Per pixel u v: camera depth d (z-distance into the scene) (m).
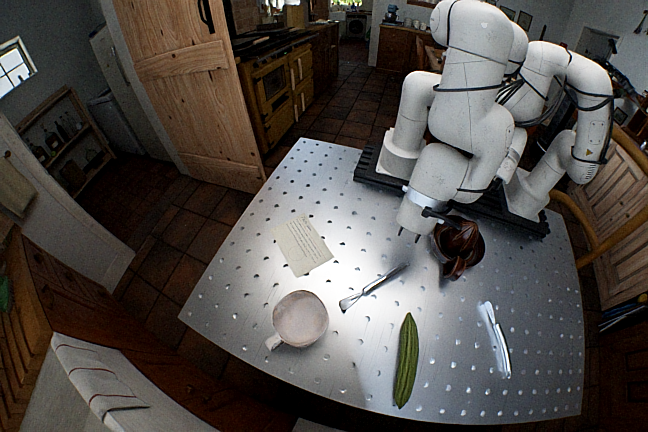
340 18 4.977
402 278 0.449
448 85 0.216
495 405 0.247
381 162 0.596
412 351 0.322
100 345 0.375
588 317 0.751
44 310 0.249
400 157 0.522
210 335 0.373
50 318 0.250
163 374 0.495
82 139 1.626
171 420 0.263
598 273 0.894
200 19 0.599
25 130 0.813
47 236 0.565
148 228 1.367
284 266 0.484
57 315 0.292
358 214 0.560
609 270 0.774
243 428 0.414
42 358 0.156
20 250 0.297
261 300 0.425
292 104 1.865
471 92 0.197
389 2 2.499
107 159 1.920
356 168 0.611
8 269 0.231
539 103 0.290
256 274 0.463
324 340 0.375
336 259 0.484
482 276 0.435
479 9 0.133
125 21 0.592
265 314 0.407
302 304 0.410
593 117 0.175
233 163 1.285
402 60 2.908
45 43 0.649
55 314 0.286
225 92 0.885
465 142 0.242
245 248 0.503
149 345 0.666
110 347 0.412
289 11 1.601
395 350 0.356
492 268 0.445
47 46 0.689
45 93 0.921
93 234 0.878
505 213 0.493
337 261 0.486
